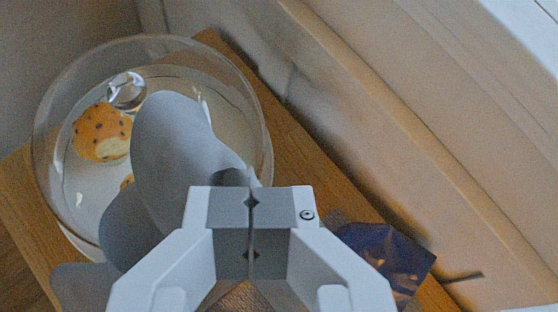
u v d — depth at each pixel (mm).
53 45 1004
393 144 497
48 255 565
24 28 895
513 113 312
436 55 368
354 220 622
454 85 372
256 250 97
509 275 451
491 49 261
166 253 84
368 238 573
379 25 405
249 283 574
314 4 471
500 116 346
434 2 277
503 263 448
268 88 701
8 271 1331
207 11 732
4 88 994
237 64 694
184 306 74
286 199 101
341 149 643
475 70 319
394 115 441
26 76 1020
